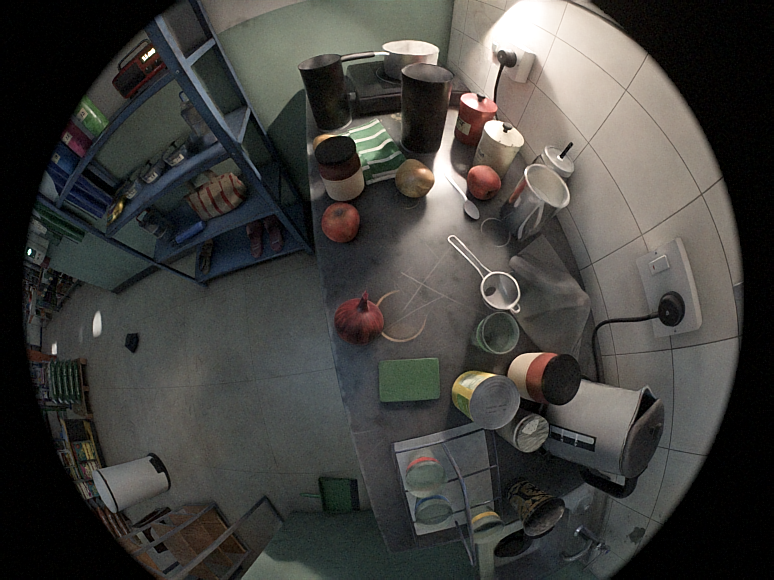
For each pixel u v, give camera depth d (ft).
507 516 0.989
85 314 4.628
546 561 0.899
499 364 1.250
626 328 0.955
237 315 4.288
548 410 1.052
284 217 3.128
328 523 2.926
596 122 0.738
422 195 1.446
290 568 1.635
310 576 1.519
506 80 1.282
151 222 2.434
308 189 4.106
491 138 1.188
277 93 2.052
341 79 1.277
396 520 1.043
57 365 2.416
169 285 4.554
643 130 0.451
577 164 1.058
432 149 1.557
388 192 1.533
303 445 3.680
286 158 3.213
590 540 0.652
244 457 3.605
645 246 0.725
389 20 1.359
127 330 4.340
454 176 1.552
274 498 3.381
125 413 3.736
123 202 1.745
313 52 1.634
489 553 0.952
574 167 1.039
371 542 2.334
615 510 0.671
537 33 0.656
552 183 1.128
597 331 1.240
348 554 2.059
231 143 1.669
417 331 1.316
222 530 2.877
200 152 1.818
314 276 4.396
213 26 0.793
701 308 0.373
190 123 1.421
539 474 1.052
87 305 4.716
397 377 1.235
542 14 0.476
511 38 0.896
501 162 1.325
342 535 2.558
